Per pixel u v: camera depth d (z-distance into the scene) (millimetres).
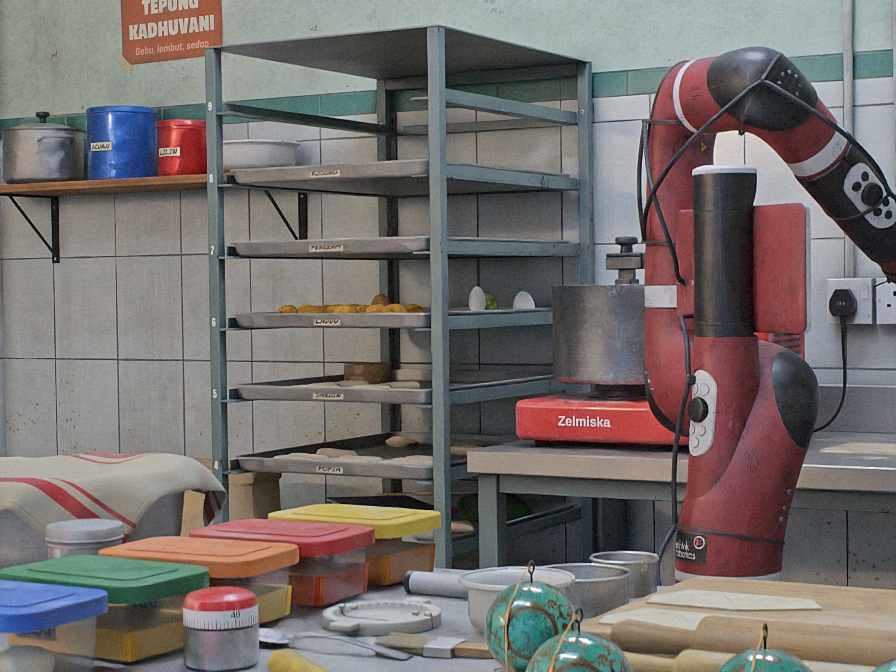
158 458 1999
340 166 3150
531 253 3383
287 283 3971
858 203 2342
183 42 4095
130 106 3980
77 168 4138
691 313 2320
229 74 4034
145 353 4183
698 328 2222
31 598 1376
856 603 1585
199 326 4100
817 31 3342
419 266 3797
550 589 1375
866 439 3166
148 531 1885
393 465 3109
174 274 4132
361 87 3857
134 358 4200
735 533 2176
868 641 1314
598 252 3585
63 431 4319
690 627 1477
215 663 1417
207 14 4058
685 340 2257
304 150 3937
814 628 1343
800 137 2287
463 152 3734
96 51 4228
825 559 3367
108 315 4236
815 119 2284
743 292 2199
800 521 3390
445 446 3043
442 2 3748
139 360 4192
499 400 3710
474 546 3185
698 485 2205
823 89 3340
